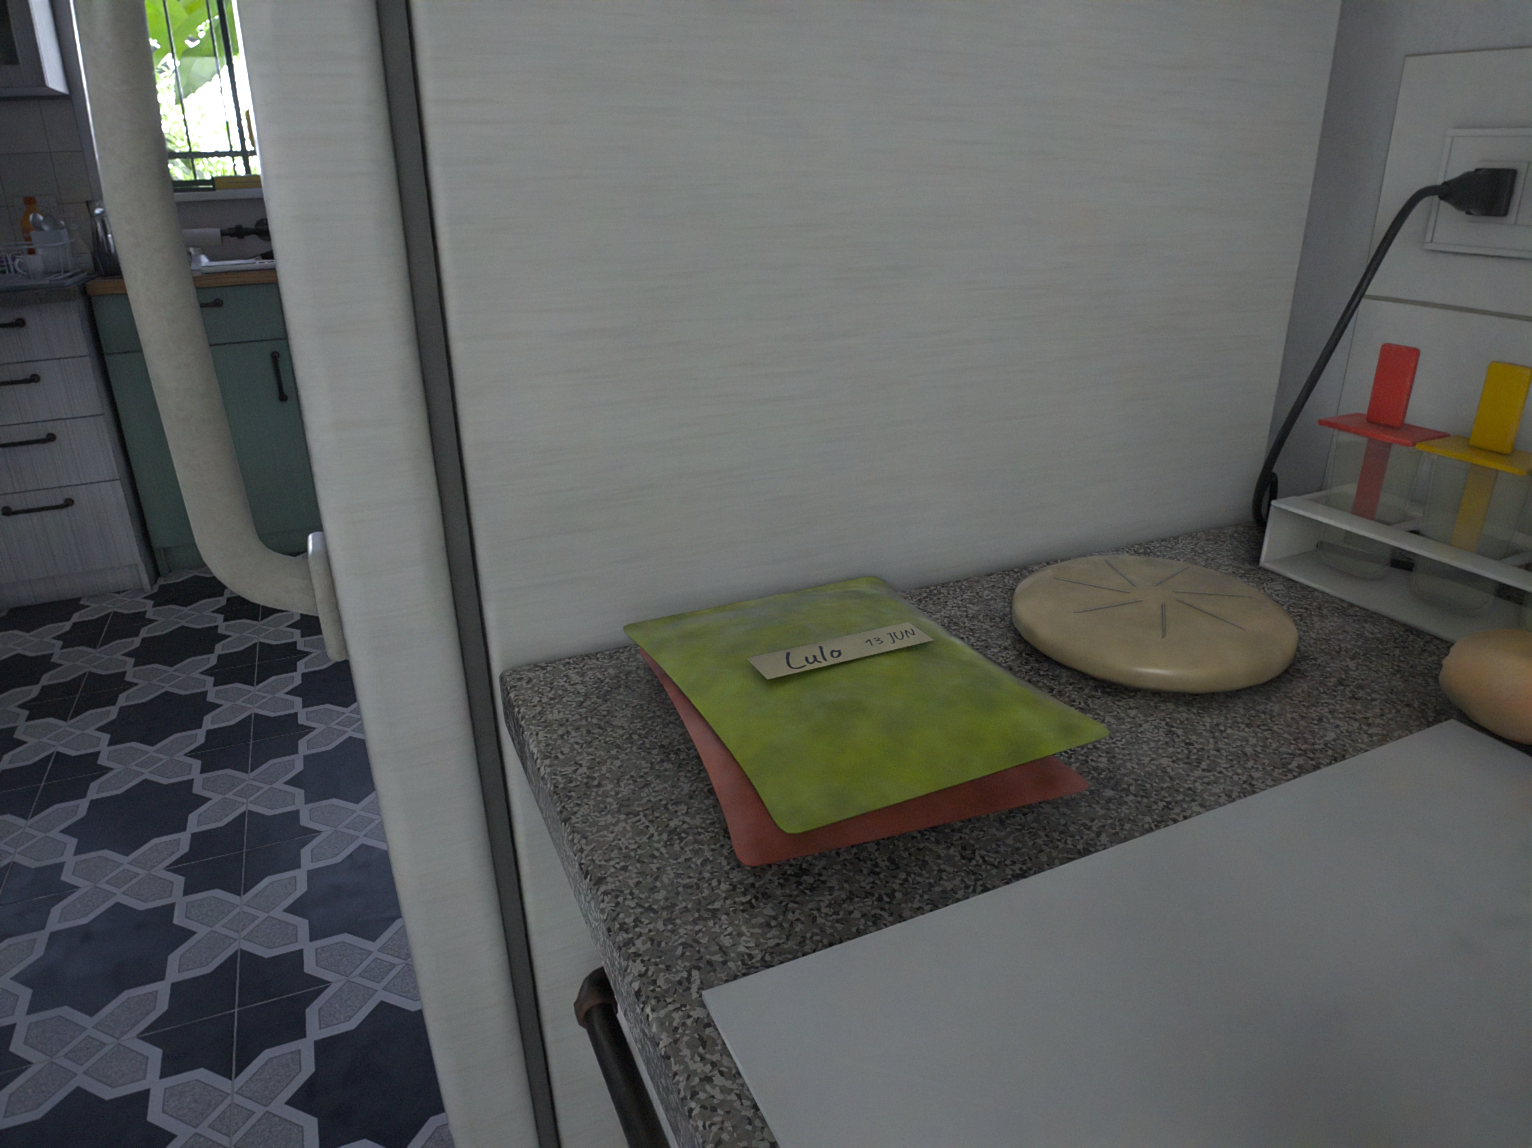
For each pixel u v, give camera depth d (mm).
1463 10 547
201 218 3041
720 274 470
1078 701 441
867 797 327
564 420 463
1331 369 673
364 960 1495
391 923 1572
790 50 445
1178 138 553
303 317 403
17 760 2013
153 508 2877
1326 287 665
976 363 550
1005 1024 269
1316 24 566
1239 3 537
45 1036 1342
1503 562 479
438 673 482
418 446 441
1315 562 588
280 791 1916
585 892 340
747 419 503
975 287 532
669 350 473
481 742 519
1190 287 596
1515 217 536
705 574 526
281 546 3138
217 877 1674
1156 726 420
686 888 328
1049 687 454
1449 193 527
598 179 431
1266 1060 255
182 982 1446
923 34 468
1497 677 385
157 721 2167
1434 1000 271
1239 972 285
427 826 510
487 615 485
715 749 384
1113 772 388
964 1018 272
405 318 420
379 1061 1318
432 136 398
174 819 1828
